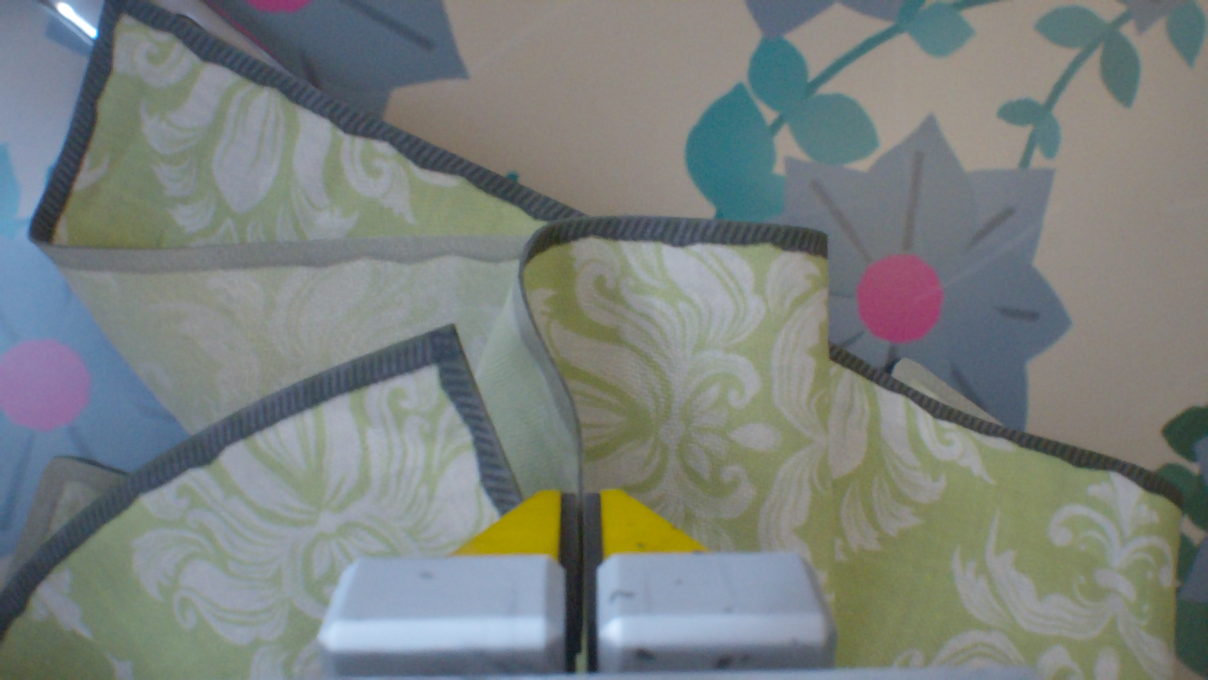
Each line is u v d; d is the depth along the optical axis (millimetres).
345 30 179
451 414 122
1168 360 198
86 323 177
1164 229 197
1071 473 177
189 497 144
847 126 189
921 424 175
